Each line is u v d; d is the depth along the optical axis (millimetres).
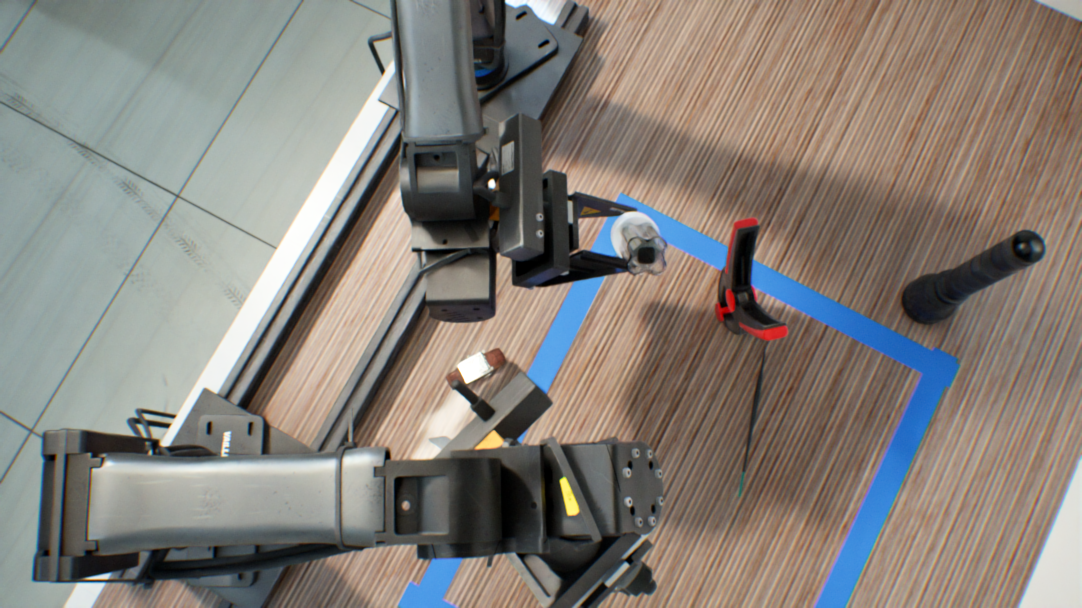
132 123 1906
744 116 1028
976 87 1024
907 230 992
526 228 689
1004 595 906
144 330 1806
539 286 846
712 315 981
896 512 928
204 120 1900
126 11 1964
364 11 1937
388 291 1003
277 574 907
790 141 1020
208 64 1927
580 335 982
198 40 1941
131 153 1891
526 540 522
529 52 1006
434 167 667
